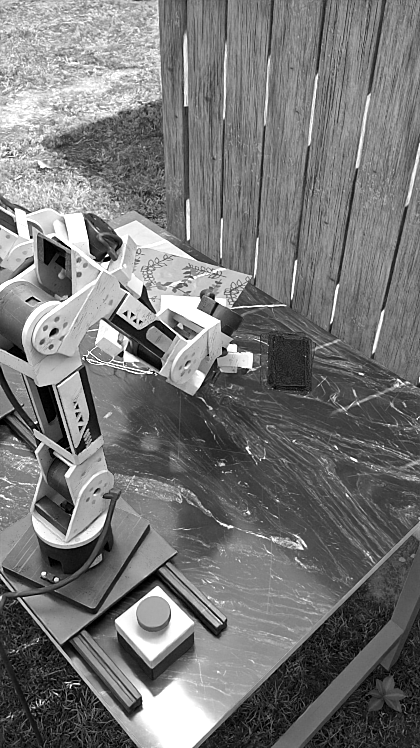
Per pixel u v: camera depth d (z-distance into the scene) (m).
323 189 1.761
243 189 1.984
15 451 1.104
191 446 1.115
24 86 4.053
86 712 1.605
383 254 1.716
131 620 0.851
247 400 1.187
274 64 1.688
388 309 1.790
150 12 4.977
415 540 1.922
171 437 1.128
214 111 1.920
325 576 0.956
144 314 0.758
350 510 1.032
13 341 0.663
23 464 1.086
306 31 1.575
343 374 1.235
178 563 0.967
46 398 0.799
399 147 1.538
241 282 1.418
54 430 0.830
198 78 1.906
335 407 1.178
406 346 1.804
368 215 1.693
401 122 1.505
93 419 0.780
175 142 2.086
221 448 1.113
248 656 0.876
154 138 3.620
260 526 1.011
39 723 1.589
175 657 0.864
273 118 1.772
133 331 0.760
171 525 1.010
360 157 1.630
